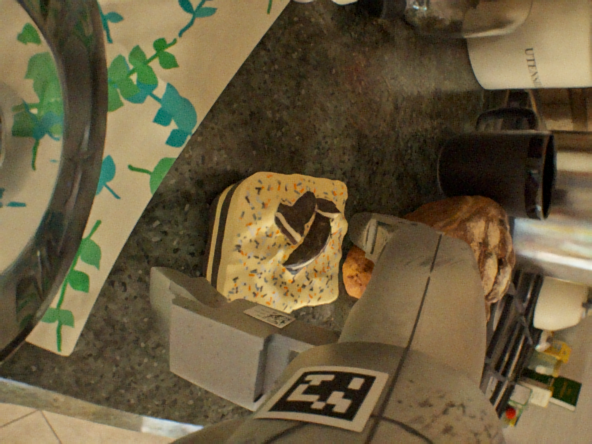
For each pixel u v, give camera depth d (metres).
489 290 0.215
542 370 1.073
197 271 0.190
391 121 0.284
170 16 0.156
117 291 0.162
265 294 0.173
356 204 0.269
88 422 0.946
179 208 0.179
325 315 0.265
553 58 0.296
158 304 0.127
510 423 1.196
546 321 0.716
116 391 0.165
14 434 0.797
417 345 0.069
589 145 0.355
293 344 0.093
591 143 0.355
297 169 0.226
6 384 0.128
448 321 0.075
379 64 0.265
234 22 0.180
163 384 0.184
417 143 0.315
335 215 0.181
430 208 0.306
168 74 0.162
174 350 0.103
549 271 0.415
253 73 0.194
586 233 0.340
